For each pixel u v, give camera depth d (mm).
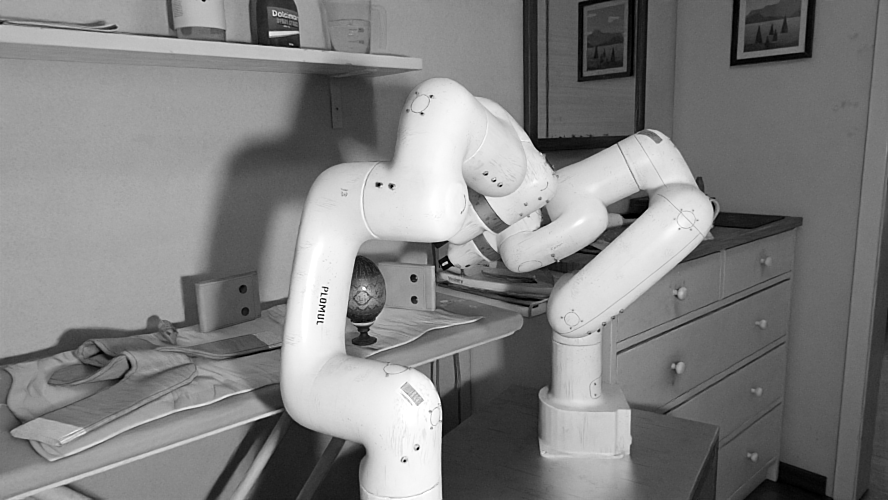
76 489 1064
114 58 960
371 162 625
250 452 1275
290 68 1155
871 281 1835
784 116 1959
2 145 940
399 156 590
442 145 580
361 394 572
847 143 1842
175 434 683
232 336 978
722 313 1676
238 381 790
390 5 1373
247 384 778
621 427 972
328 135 1308
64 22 974
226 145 1167
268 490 1313
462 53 1530
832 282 1925
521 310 1148
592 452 973
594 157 930
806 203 1948
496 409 1155
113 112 1034
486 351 1619
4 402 750
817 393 2004
